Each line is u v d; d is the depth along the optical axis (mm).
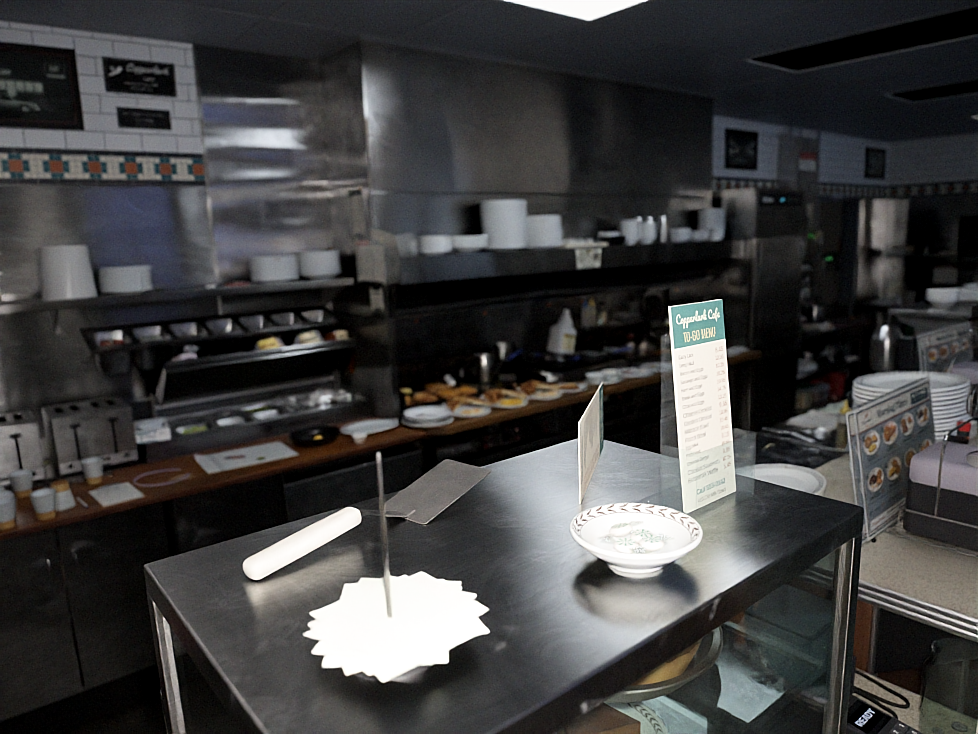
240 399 3507
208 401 3405
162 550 2585
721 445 757
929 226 7793
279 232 3579
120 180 3088
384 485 3173
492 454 3808
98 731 2557
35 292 2935
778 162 6487
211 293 3099
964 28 3391
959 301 3110
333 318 3621
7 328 2886
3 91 2770
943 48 3772
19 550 2289
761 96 5035
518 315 4680
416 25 3100
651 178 4695
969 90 4992
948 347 2394
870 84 4702
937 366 2333
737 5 2969
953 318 2800
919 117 6204
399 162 3470
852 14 3131
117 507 2440
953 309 2888
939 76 4491
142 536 2534
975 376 2181
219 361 3130
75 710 2573
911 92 5026
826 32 3416
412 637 478
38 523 2300
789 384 5551
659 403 4782
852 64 4108
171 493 2553
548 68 3961
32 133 2857
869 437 1402
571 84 4136
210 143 3311
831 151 7127
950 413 1732
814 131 6862
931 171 7694
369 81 3314
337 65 3455
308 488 2934
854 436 1365
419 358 4219
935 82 4679
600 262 4118
